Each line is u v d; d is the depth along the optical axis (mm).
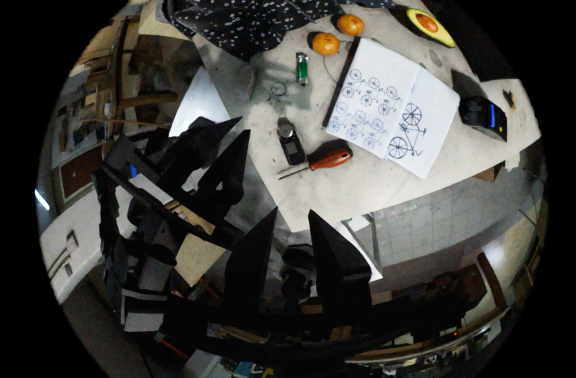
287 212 347
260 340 1371
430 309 1313
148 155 318
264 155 305
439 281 1008
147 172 71
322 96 223
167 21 65
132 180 702
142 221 103
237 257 79
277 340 303
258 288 74
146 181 802
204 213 117
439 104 146
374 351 793
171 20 69
